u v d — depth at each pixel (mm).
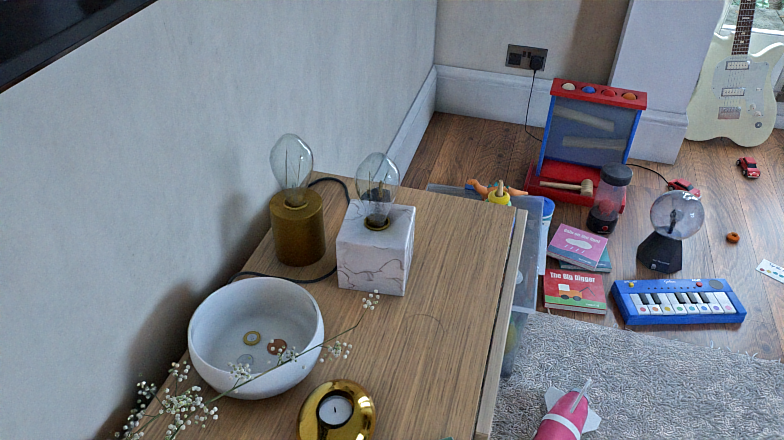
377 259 848
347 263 862
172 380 767
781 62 2370
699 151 2365
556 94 1956
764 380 1521
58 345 638
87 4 480
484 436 722
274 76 1028
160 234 784
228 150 920
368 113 1649
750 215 2056
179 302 863
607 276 1809
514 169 2239
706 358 1568
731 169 2272
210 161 873
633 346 1597
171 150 773
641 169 2258
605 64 2277
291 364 714
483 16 2289
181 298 866
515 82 2395
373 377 777
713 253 1901
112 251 696
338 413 686
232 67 884
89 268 663
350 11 1347
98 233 667
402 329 840
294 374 723
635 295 1695
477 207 1059
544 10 2216
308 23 1128
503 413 1431
